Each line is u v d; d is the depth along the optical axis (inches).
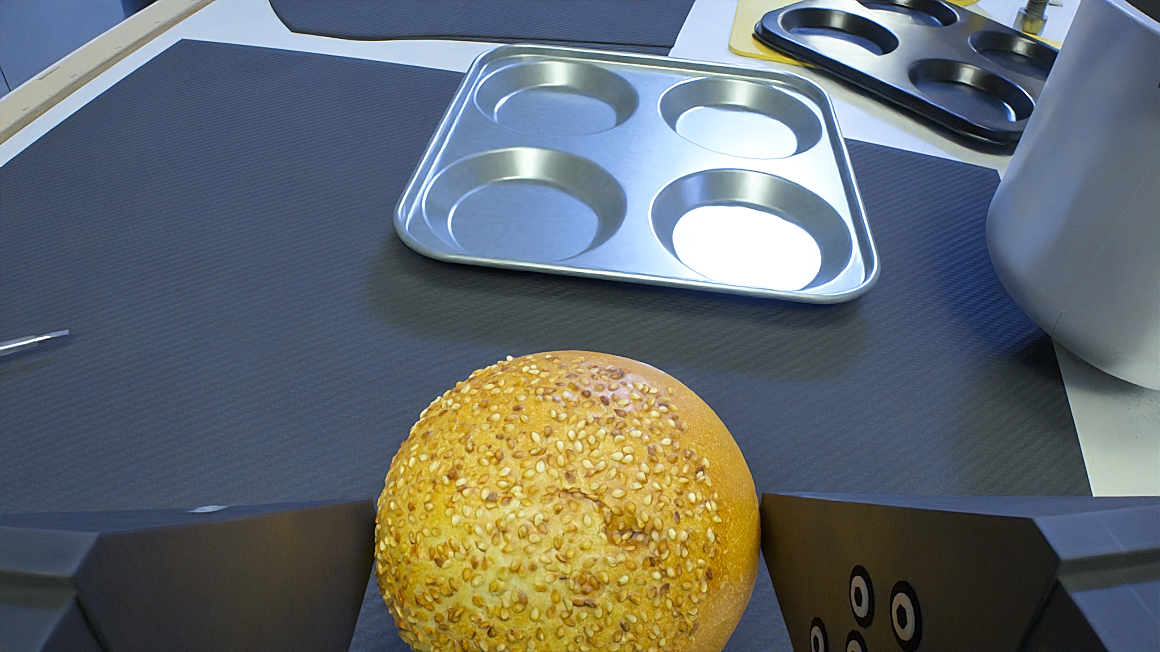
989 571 2.47
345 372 12.07
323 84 19.32
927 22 25.16
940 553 2.85
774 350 12.97
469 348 12.62
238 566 3.17
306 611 4.01
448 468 5.01
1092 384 12.78
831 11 23.83
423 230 13.96
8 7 66.90
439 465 5.05
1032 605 2.20
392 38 21.69
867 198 16.66
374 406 11.60
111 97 18.61
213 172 16.14
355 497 10.38
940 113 18.97
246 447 10.86
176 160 16.46
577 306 13.52
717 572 5.01
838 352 13.01
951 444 11.58
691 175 15.87
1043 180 10.47
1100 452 11.62
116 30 21.48
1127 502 2.48
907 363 12.89
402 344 12.60
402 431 11.28
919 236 15.70
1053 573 2.10
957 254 15.30
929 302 14.12
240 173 16.15
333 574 4.54
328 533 4.48
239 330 12.62
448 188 15.47
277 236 14.56
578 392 5.24
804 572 4.60
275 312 13.00
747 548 5.26
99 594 2.12
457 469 4.97
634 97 18.42
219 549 3.00
